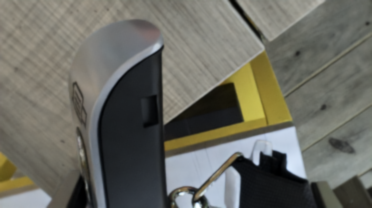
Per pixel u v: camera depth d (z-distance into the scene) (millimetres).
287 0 322
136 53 154
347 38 1108
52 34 331
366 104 1167
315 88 1153
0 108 352
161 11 325
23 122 356
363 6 1080
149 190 176
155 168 173
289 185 178
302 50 1119
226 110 823
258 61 776
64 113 353
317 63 1130
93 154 162
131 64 154
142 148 168
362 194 1090
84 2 323
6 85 345
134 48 157
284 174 184
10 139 361
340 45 1114
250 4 323
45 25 329
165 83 344
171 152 596
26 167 370
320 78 1144
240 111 851
